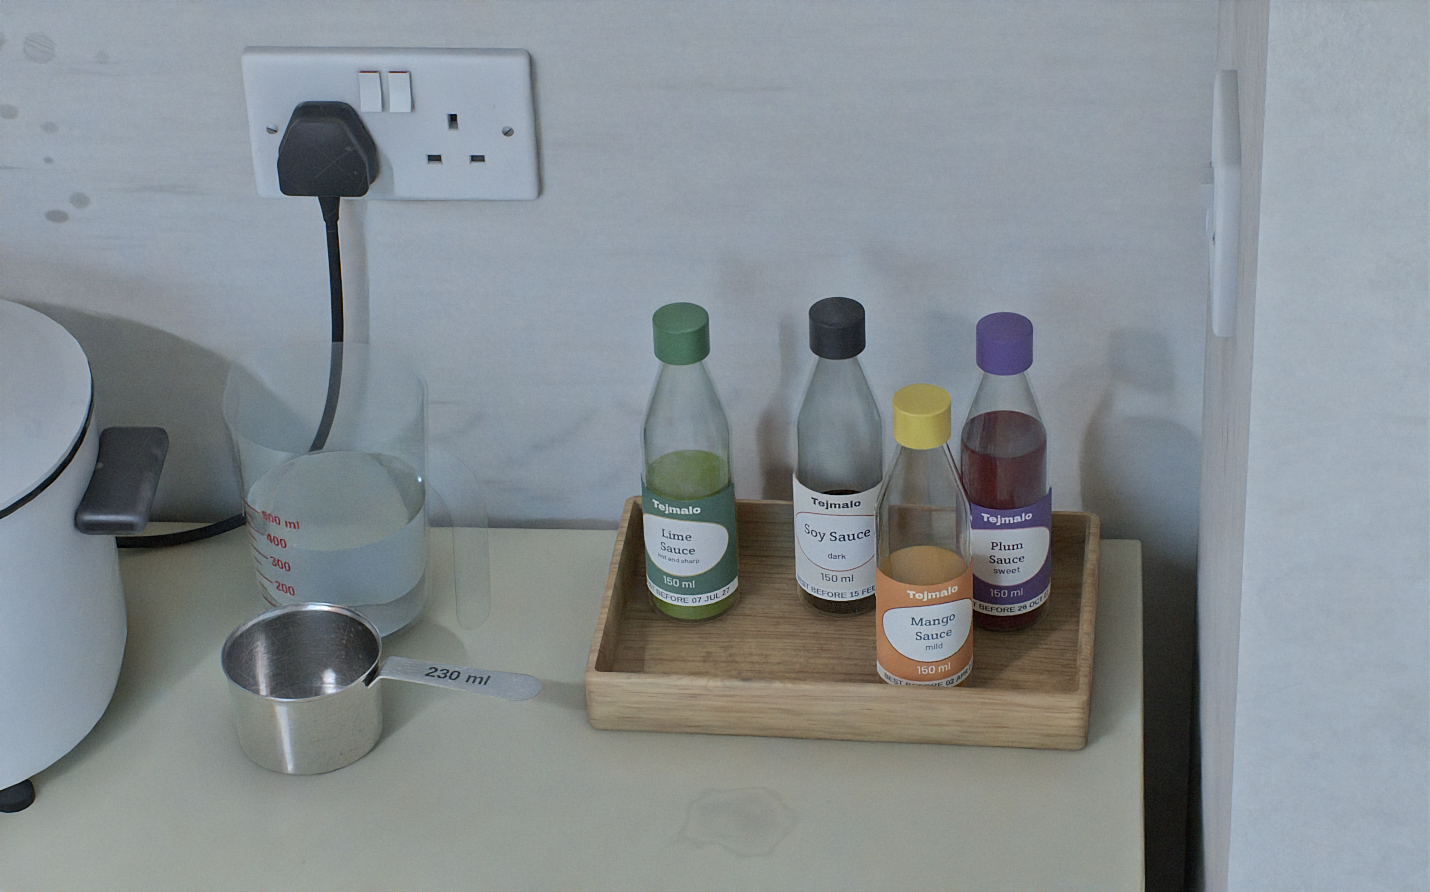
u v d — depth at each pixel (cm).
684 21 200.2
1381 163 147.9
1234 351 170.9
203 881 193.1
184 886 192.8
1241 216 166.1
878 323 209.7
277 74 202.7
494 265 209.4
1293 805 165.7
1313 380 153.6
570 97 203.2
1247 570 159.0
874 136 203.2
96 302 212.7
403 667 198.2
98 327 213.6
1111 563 211.9
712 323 210.4
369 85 202.4
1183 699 222.4
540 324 211.3
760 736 200.7
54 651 195.3
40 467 190.8
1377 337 152.3
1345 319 151.9
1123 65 199.7
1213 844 185.4
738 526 212.2
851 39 200.1
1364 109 146.7
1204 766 199.1
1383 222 149.4
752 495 216.6
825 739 200.5
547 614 209.8
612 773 198.8
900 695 198.1
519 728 202.0
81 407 195.0
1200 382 210.2
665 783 198.1
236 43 202.9
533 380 213.4
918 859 192.7
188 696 205.1
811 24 199.8
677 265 208.5
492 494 217.9
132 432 199.2
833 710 199.1
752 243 207.4
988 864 192.2
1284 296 151.5
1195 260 206.0
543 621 209.3
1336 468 155.9
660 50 201.3
